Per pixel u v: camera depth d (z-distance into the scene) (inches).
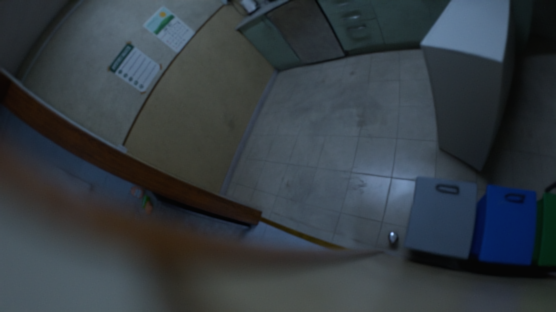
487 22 12.57
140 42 43.31
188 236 5.02
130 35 39.55
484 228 16.33
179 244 4.04
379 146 50.00
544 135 17.10
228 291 3.30
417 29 44.75
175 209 42.83
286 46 77.21
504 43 10.16
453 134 30.61
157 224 4.57
